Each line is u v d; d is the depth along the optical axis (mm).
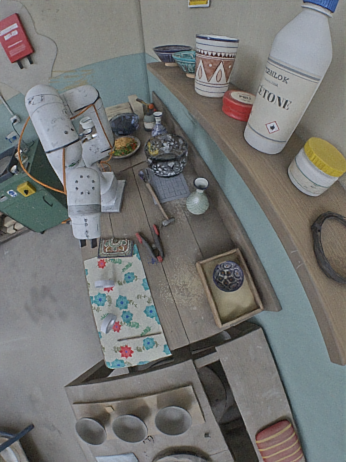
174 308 558
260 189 188
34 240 1577
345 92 129
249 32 203
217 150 561
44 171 1149
